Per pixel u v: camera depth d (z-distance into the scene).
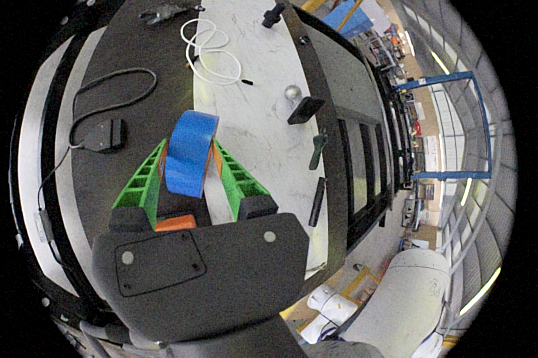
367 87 0.852
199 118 0.165
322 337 0.371
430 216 5.136
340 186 0.490
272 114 0.353
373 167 0.964
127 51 0.160
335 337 0.088
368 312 0.080
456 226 2.304
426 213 5.448
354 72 0.754
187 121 0.154
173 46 0.223
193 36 0.242
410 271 0.076
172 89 0.240
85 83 0.111
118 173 0.193
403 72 2.692
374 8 1.209
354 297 2.081
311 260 0.428
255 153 0.331
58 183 0.261
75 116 0.113
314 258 0.435
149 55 0.197
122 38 0.136
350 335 0.067
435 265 0.055
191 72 0.255
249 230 0.066
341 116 0.736
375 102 0.912
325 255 0.464
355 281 1.378
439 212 4.471
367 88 0.848
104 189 0.175
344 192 0.504
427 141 4.978
